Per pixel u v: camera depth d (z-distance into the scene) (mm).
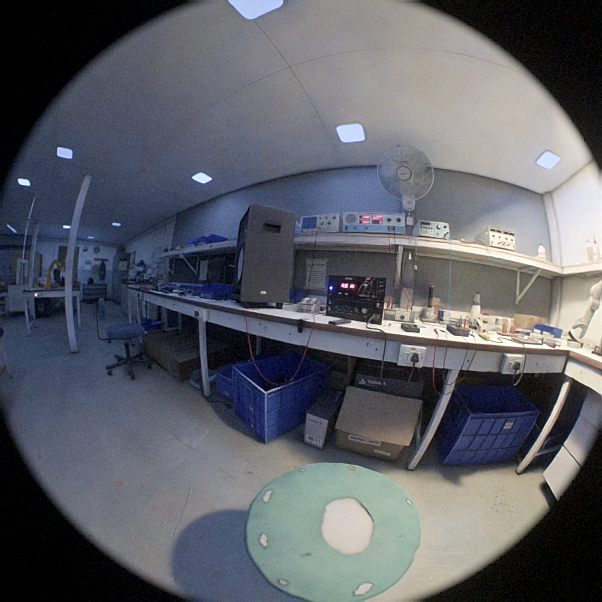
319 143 1259
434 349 641
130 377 1206
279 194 1920
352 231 1257
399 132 932
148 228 3580
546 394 529
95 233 3058
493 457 473
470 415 595
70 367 844
